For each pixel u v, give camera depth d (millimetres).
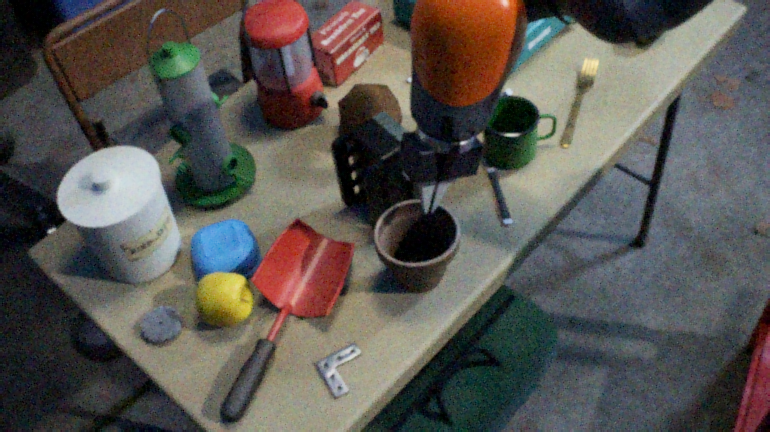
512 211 1236
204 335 1156
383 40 1497
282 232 1169
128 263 1177
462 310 1143
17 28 2533
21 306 2120
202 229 1221
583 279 1995
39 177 2413
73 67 1547
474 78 910
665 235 2049
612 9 820
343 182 1222
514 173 1282
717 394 1768
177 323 1157
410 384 1609
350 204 1265
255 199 1304
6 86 2618
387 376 1087
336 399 1073
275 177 1329
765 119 2258
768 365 1638
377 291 1173
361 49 1450
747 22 2520
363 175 1127
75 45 1530
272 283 1158
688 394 1777
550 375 1846
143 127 1825
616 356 1856
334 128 1384
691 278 1962
